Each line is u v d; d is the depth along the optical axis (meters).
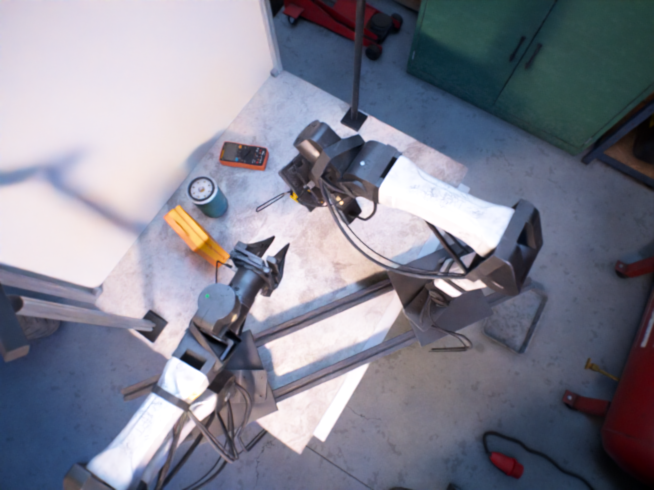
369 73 2.094
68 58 0.601
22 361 1.650
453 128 1.994
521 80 1.724
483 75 1.817
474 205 0.517
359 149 0.607
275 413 0.890
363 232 1.020
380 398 1.612
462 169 1.074
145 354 1.662
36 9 0.522
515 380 1.632
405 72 2.097
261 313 0.958
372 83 2.075
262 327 0.948
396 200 0.555
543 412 1.594
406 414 1.594
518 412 1.595
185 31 0.785
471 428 1.577
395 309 0.964
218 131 1.084
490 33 1.607
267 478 1.523
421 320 0.890
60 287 0.830
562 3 1.344
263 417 0.887
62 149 0.679
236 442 1.561
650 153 1.735
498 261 0.491
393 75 2.091
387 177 0.545
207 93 0.954
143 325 0.885
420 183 0.537
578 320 1.706
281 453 1.550
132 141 0.819
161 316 0.955
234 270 0.699
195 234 0.833
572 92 1.631
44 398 1.606
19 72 0.547
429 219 0.559
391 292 0.973
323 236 1.016
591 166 1.932
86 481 0.485
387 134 1.106
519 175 1.916
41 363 1.648
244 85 1.075
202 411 0.700
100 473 0.495
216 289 0.592
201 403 0.696
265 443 1.561
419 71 2.023
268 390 0.871
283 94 1.146
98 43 0.633
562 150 1.958
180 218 0.844
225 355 0.624
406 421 1.586
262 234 1.018
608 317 1.710
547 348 1.671
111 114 0.734
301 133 0.617
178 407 0.565
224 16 0.860
